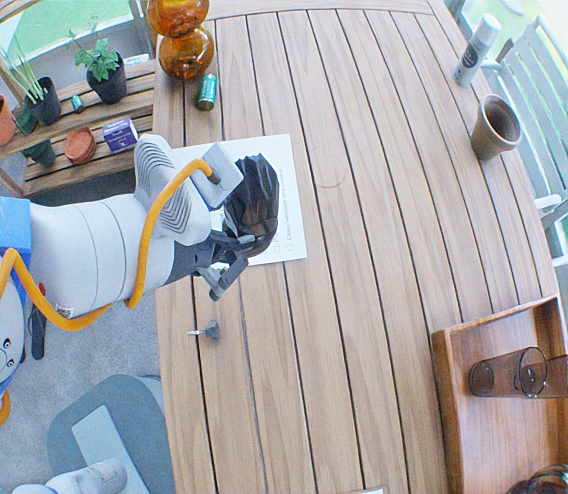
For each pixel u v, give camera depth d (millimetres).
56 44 1163
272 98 673
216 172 285
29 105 934
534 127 858
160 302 549
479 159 658
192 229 238
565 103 714
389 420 506
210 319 522
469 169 648
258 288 563
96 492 636
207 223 248
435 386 523
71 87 1077
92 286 206
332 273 574
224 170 289
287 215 599
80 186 1419
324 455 489
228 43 719
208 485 468
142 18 1203
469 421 497
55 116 1012
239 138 643
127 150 1332
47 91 946
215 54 708
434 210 616
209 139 640
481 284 576
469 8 1337
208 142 638
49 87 958
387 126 666
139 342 1239
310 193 614
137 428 878
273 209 373
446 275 579
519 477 460
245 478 475
